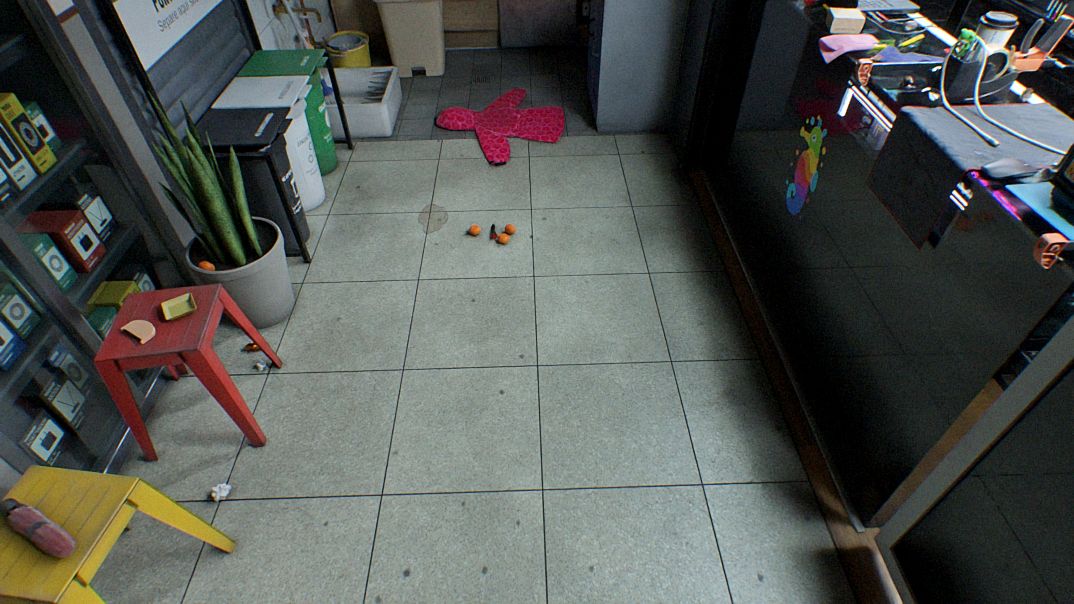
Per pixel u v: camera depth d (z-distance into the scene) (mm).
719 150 2898
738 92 2620
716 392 2083
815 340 1981
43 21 1650
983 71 1461
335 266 2606
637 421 2000
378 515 1775
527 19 4143
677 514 1762
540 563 1664
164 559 1687
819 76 1903
